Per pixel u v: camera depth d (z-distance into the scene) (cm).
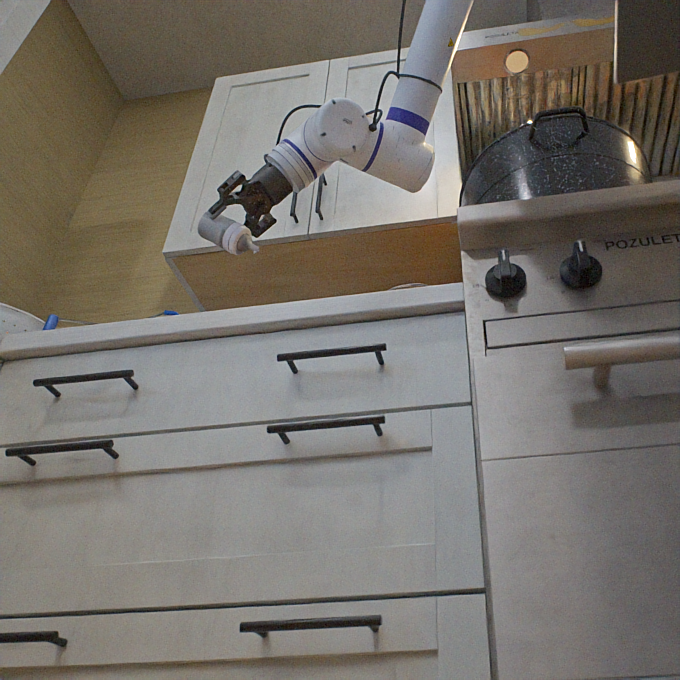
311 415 85.6
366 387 86.9
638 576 53.7
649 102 158.4
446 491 76.4
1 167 190.7
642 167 98.3
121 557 78.5
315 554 74.3
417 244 153.2
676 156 171.3
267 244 152.5
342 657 68.0
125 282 199.1
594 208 75.4
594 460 60.3
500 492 59.8
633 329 68.9
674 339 59.6
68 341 97.7
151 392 91.9
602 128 98.1
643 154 104.3
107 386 93.8
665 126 163.7
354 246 153.3
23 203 198.8
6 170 192.7
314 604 71.0
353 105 113.4
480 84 153.3
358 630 68.7
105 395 92.9
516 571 55.4
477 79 150.7
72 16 233.2
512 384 66.5
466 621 67.5
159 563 76.5
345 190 158.4
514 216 76.4
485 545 57.9
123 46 245.7
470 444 79.6
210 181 168.9
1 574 78.7
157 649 70.6
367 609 69.8
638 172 95.5
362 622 65.1
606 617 52.2
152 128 248.6
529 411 64.3
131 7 233.6
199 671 69.3
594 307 71.7
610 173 91.4
